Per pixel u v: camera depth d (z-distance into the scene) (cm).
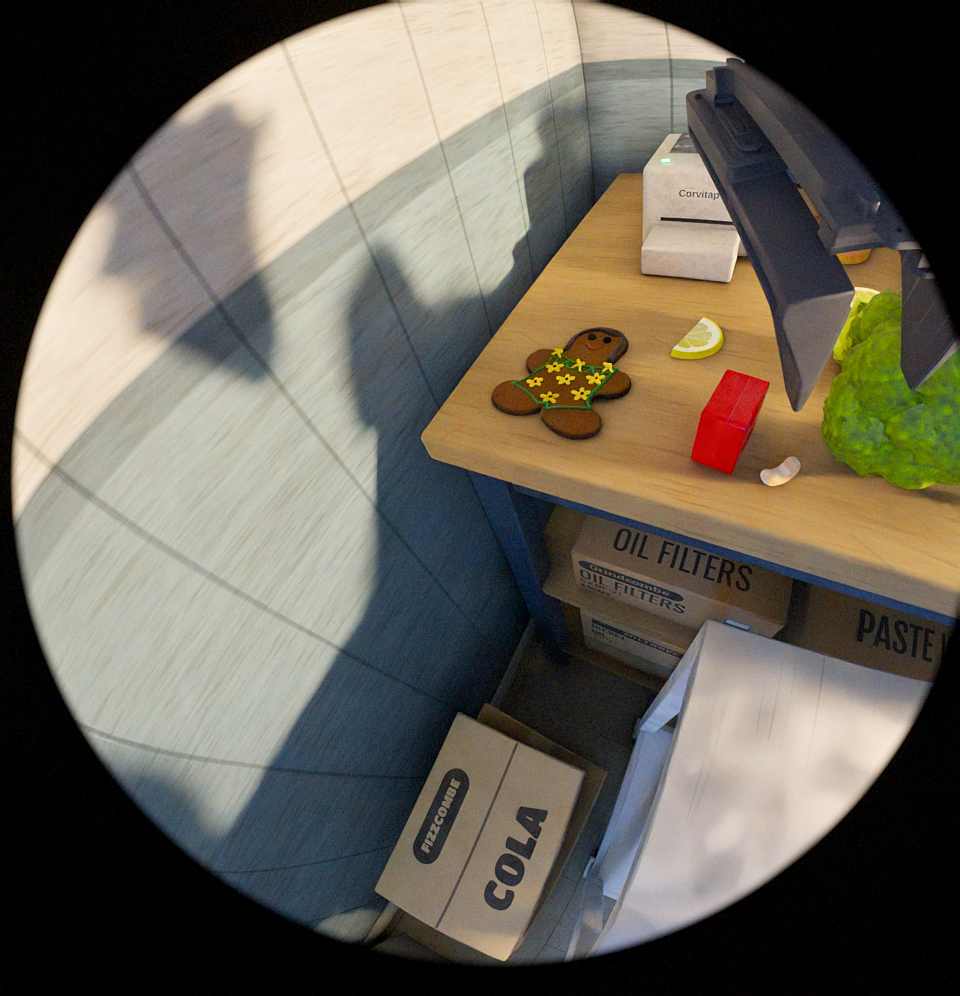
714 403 26.5
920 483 21.5
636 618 58.8
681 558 51.0
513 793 53.9
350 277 32.9
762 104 10.2
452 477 54.9
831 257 10.4
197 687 29.6
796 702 25.6
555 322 43.6
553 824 50.7
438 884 48.7
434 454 39.3
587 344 39.1
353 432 37.9
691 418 32.5
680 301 41.4
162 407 23.4
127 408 21.6
